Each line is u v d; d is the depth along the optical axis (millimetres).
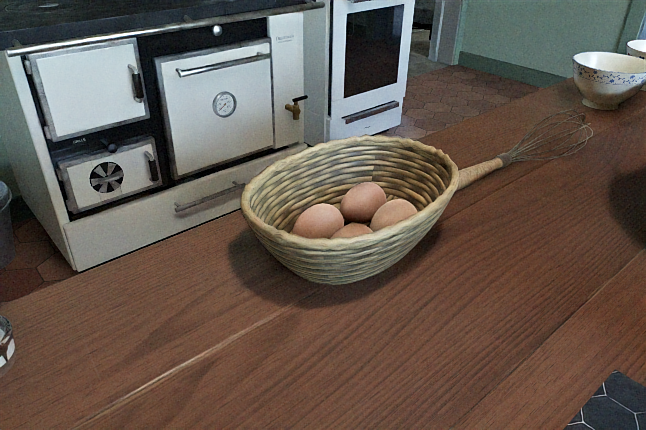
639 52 932
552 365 407
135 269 503
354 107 2352
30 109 1281
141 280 489
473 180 637
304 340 427
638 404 376
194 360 409
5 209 1638
